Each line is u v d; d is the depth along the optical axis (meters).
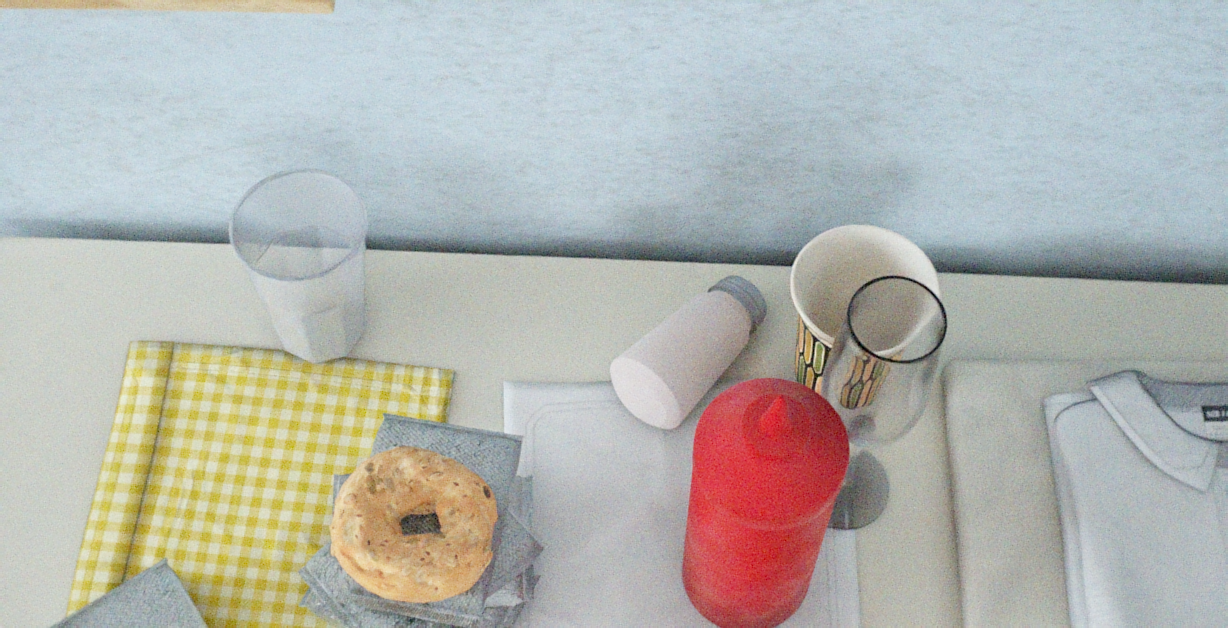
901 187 1.065
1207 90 0.960
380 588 0.893
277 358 1.079
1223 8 0.895
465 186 1.086
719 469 0.835
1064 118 0.992
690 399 1.026
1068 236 1.106
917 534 1.024
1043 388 1.051
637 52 0.957
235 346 1.087
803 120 1.008
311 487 1.035
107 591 0.995
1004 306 1.107
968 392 1.049
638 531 1.023
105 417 1.059
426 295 1.107
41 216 1.138
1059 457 1.017
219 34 0.956
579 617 0.994
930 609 1.000
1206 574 0.968
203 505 1.028
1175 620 0.952
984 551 0.995
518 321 1.098
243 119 1.030
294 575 1.006
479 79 0.986
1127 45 0.929
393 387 1.070
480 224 1.125
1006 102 0.982
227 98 1.011
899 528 1.026
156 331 1.092
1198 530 0.982
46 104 1.022
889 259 1.017
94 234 1.156
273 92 1.004
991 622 0.973
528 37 0.949
